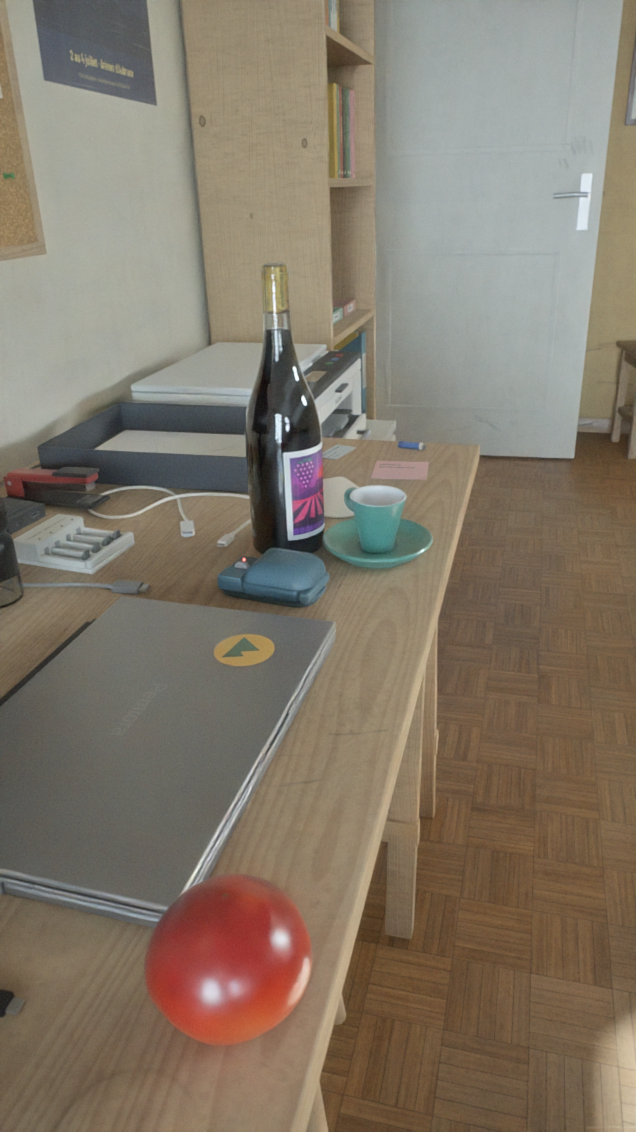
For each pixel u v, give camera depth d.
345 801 0.526
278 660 0.645
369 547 0.857
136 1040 0.382
